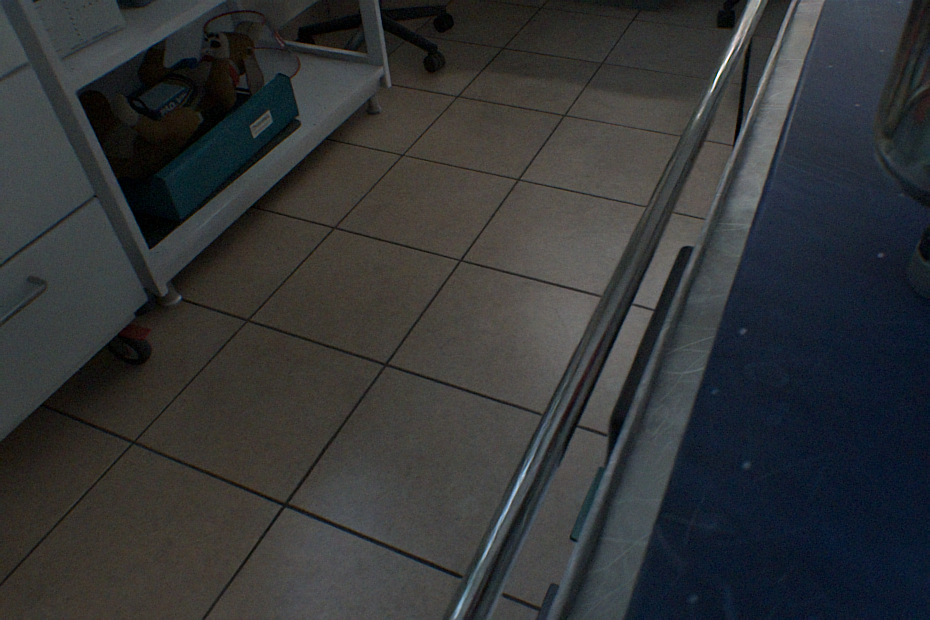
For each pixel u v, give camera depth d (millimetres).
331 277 1494
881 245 327
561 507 1098
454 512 1101
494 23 2317
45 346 1112
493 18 2344
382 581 1030
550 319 1378
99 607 1024
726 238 426
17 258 1036
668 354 365
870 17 490
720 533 234
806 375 277
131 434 1235
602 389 1253
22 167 1009
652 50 2132
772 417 264
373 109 1944
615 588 282
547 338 1344
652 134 1813
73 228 1105
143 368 1341
